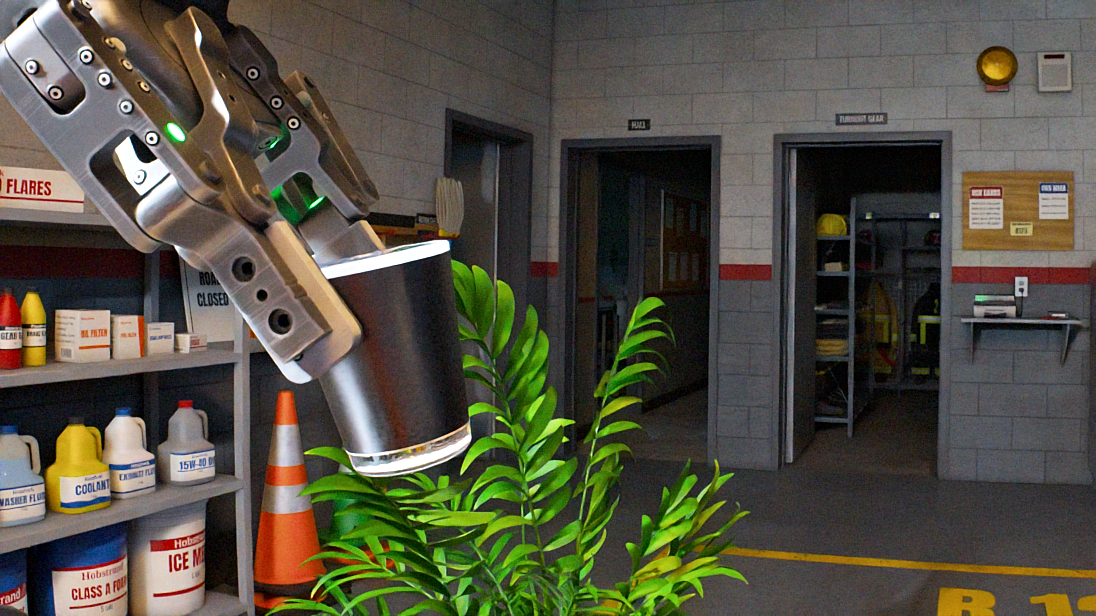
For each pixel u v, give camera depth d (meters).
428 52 4.885
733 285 5.997
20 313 2.274
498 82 5.639
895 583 3.710
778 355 5.899
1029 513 4.791
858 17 5.852
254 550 3.607
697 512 1.576
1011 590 3.596
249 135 0.234
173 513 2.766
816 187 7.049
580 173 6.510
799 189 6.277
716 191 6.036
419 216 4.820
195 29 0.235
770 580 3.753
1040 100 5.557
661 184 8.652
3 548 2.094
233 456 3.517
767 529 4.522
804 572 3.858
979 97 5.649
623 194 12.282
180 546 2.781
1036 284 5.529
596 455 1.544
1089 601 3.433
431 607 1.208
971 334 5.369
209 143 0.225
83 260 2.854
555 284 6.306
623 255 12.253
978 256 5.621
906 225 10.072
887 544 4.265
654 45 6.187
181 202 0.203
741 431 5.952
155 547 2.732
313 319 0.221
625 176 12.283
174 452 2.803
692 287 9.558
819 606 3.449
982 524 4.593
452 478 5.469
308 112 0.282
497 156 6.081
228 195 0.222
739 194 6.007
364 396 0.240
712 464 5.982
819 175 8.672
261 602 3.188
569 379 6.340
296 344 0.222
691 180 9.575
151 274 3.086
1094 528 4.468
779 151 5.941
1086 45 5.496
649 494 5.212
